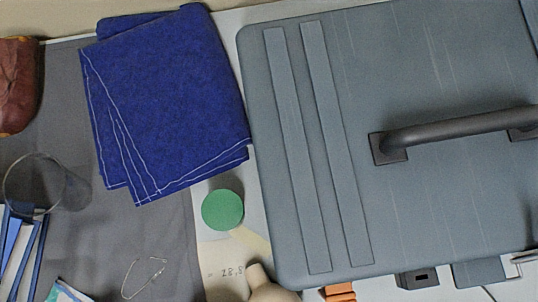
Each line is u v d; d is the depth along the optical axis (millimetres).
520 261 385
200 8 558
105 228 533
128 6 578
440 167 384
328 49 413
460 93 399
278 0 626
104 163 535
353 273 366
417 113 396
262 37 418
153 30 553
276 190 384
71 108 574
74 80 582
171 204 541
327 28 418
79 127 568
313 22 416
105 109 548
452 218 373
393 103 399
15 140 566
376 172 384
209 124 531
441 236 370
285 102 398
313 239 370
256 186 543
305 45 411
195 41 546
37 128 569
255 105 402
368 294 510
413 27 415
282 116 395
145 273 520
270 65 407
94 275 520
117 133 535
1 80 523
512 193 377
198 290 516
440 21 416
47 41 599
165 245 529
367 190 381
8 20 564
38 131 568
